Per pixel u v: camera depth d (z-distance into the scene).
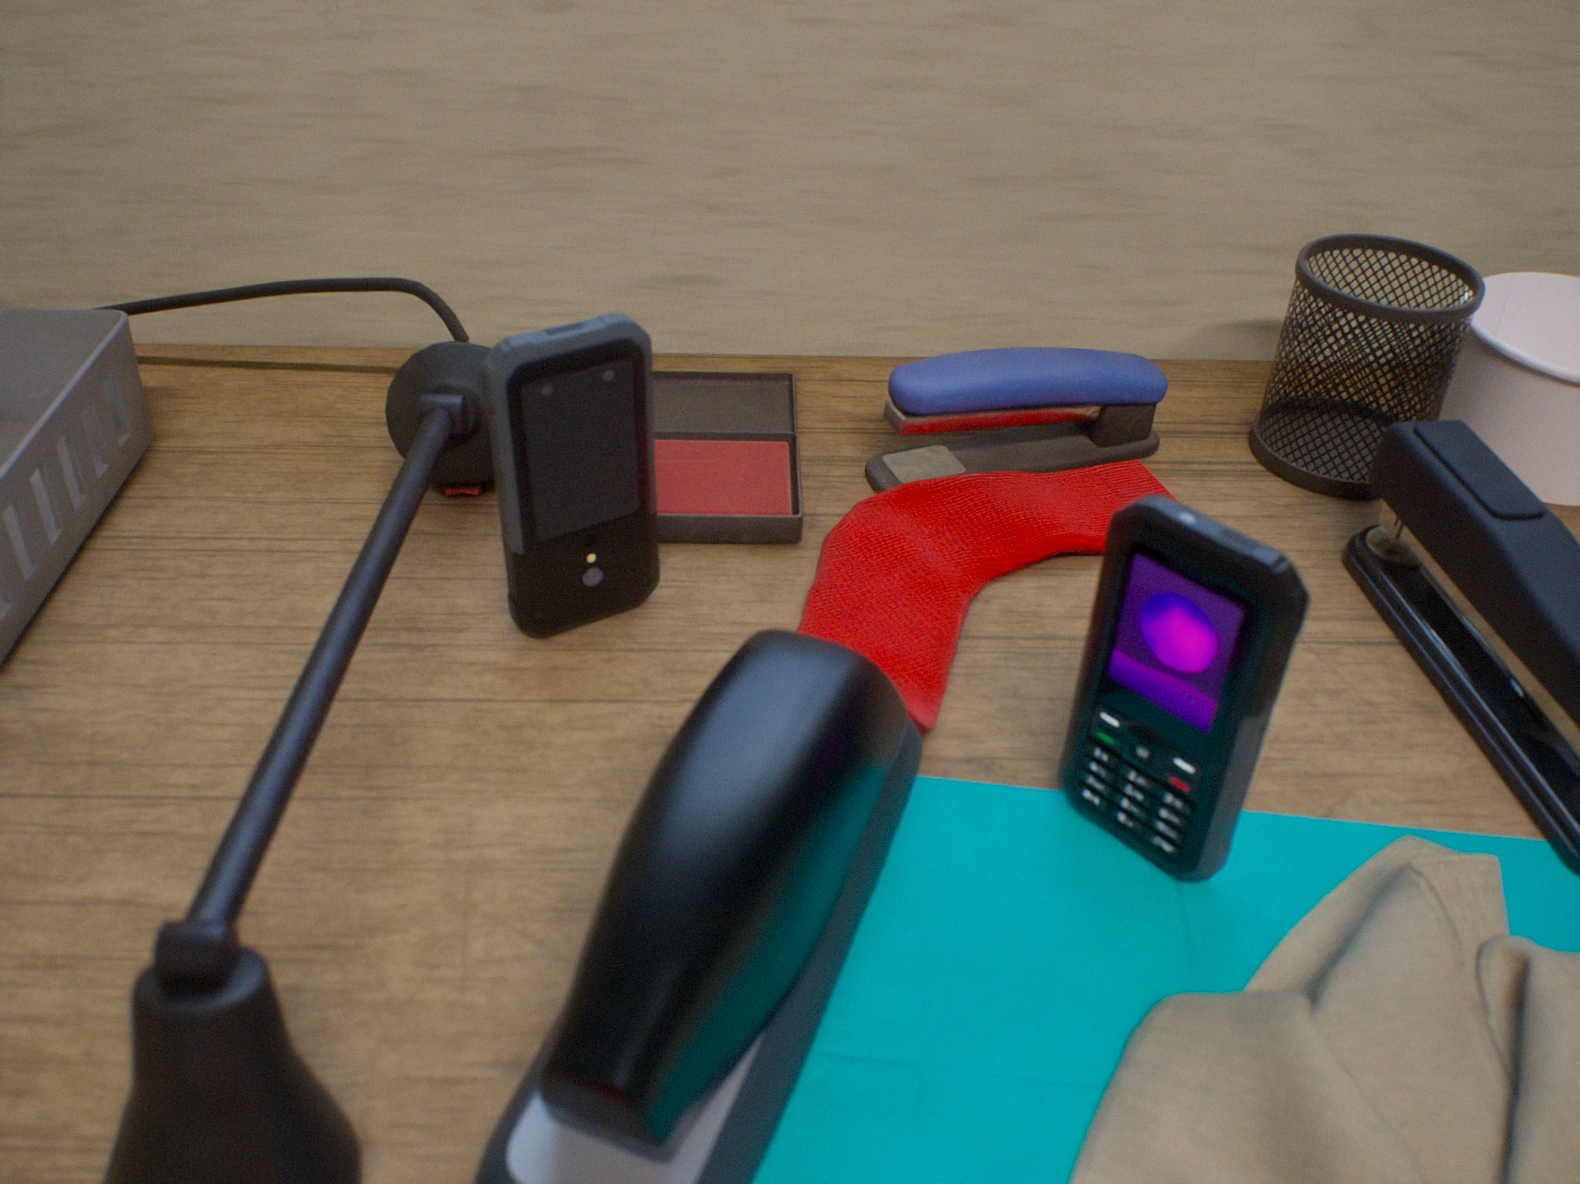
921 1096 0.406
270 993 0.343
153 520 0.624
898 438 0.697
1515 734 0.517
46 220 0.717
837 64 0.678
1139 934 0.454
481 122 0.692
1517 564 0.511
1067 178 0.714
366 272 0.738
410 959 0.439
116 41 0.664
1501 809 0.503
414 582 0.593
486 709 0.531
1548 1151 0.366
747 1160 0.368
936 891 0.466
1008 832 0.488
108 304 0.747
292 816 0.486
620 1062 0.334
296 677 0.543
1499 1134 0.382
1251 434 0.697
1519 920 0.462
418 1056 0.412
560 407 0.504
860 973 0.439
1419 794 0.509
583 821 0.487
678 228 0.726
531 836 0.481
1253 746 0.427
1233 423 0.716
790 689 0.405
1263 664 0.406
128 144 0.694
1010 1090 0.408
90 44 0.664
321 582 0.591
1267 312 0.761
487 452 0.621
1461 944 0.438
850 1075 0.410
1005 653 0.566
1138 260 0.742
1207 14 0.666
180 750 0.510
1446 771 0.518
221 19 0.659
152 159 0.699
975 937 0.451
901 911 0.459
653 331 0.761
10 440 0.651
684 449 0.657
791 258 0.737
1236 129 0.700
